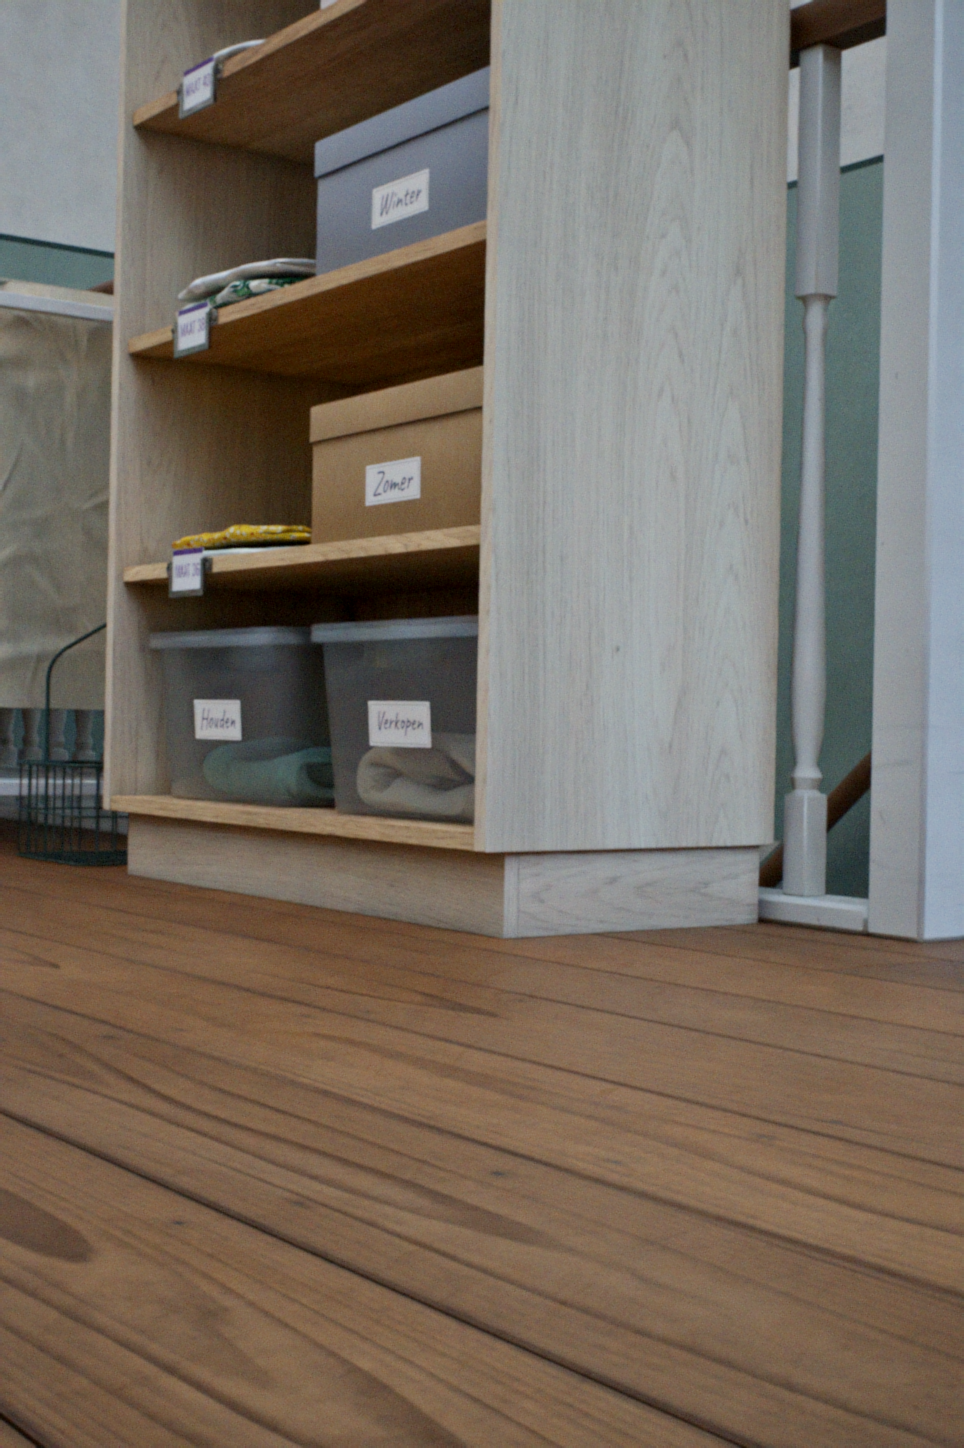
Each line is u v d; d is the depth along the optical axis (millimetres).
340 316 2140
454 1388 574
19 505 2751
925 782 1811
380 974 1508
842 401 3306
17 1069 1073
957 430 1828
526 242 1766
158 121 2366
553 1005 1362
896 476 1841
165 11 2413
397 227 1934
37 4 3938
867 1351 616
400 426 1923
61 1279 676
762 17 1935
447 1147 900
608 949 1709
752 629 1937
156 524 2415
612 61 1823
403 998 1381
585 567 1811
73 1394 562
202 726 2282
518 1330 630
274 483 2512
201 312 2226
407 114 1917
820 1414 558
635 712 1849
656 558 1862
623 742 1841
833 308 3326
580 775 1811
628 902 1860
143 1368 585
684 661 1885
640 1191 822
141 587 2404
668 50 1863
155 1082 1044
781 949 1737
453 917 1838
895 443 1843
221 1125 938
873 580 3242
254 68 2166
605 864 1843
